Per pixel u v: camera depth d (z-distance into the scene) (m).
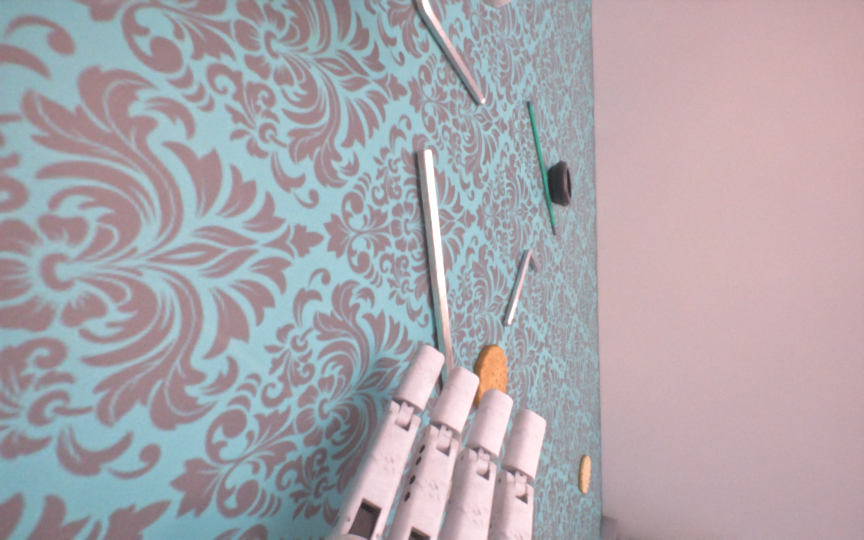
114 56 0.104
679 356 0.633
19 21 0.089
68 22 0.097
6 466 0.089
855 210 0.497
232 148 0.132
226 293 0.131
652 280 0.634
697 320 0.611
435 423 0.172
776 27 0.505
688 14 0.550
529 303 0.385
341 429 0.175
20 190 0.090
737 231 0.564
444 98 0.246
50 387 0.095
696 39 0.550
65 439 0.097
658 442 0.675
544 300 0.426
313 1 0.159
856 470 0.542
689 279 0.607
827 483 0.561
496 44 0.312
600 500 0.734
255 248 0.139
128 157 0.107
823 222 0.514
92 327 0.101
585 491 0.583
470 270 0.279
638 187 0.621
